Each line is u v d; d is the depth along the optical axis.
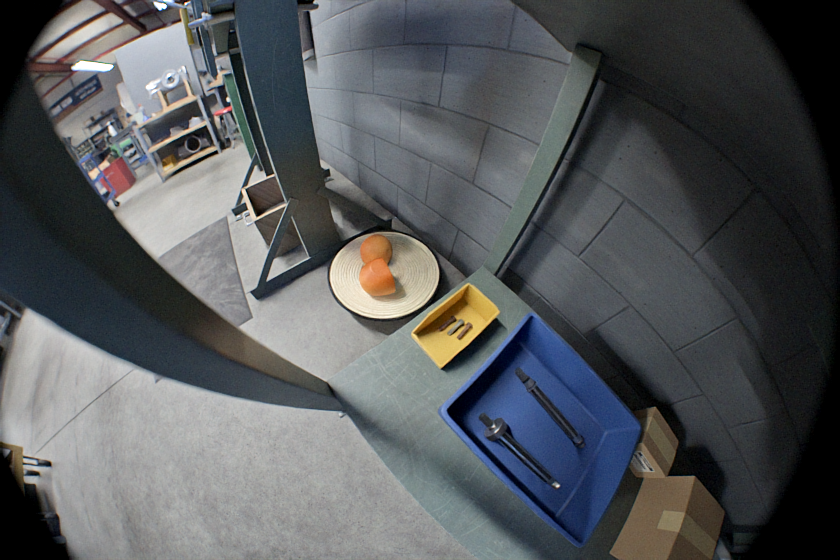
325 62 0.834
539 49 0.267
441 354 0.475
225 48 0.434
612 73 0.196
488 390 0.427
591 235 0.419
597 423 0.359
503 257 0.572
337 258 0.819
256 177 1.445
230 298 0.776
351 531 0.359
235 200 1.241
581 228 0.433
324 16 0.602
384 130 0.830
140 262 0.067
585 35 0.127
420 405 0.409
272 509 0.361
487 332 0.519
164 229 1.053
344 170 1.373
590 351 0.550
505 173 0.533
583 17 0.089
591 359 0.556
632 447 0.238
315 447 0.505
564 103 0.252
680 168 0.186
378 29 0.500
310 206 0.698
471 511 0.273
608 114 0.252
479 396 0.419
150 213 1.196
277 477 0.428
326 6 0.548
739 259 0.126
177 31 0.719
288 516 0.358
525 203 0.435
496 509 0.272
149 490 0.243
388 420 0.387
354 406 0.399
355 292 0.746
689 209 0.200
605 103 0.244
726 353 0.166
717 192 0.137
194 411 0.486
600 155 0.313
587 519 0.181
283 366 0.234
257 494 0.380
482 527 0.250
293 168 0.561
